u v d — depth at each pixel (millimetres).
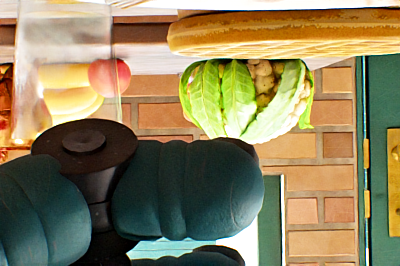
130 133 122
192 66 1404
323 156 2148
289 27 604
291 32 604
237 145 124
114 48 1218
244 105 1329
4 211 111
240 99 1329
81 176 116
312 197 2149
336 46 659
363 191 2150
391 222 2158
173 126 2142
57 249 115
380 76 2160
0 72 1338
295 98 1330
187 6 568
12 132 1292
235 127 1352
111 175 117
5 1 726
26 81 1314
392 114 2161
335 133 2146
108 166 117
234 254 129
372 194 2161
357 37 608
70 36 1195
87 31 1196
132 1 531
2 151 1351
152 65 1617
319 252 2148
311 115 2145
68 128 124
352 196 2150
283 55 746
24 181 114
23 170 115
